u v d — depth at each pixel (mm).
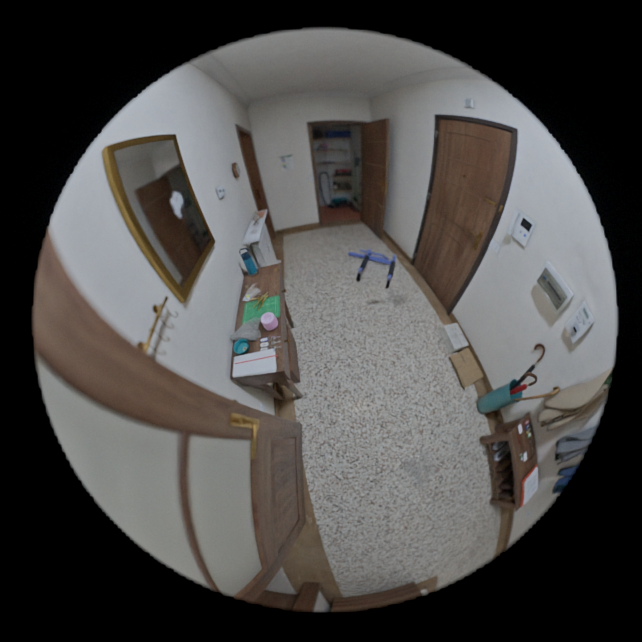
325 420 1333
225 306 921
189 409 281
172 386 250
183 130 322
